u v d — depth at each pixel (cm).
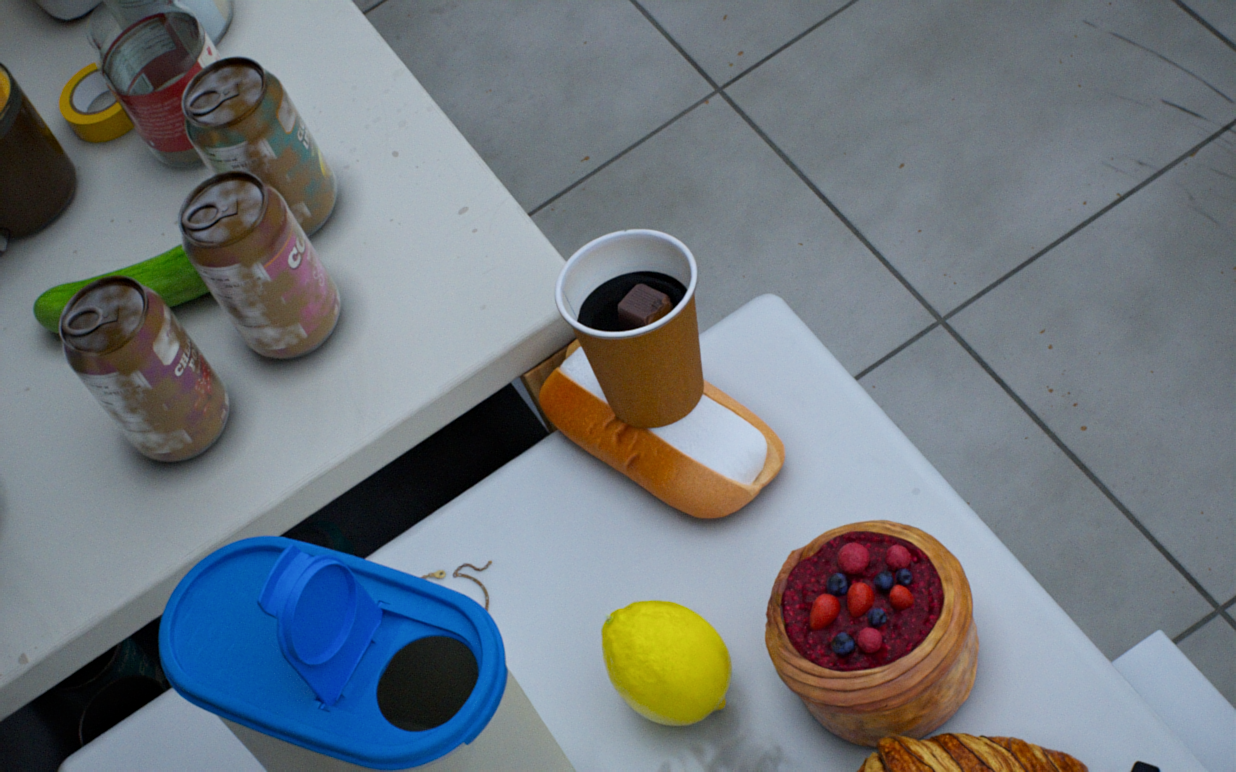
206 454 137.9
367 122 149.8
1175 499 221.0
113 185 153.3
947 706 118.4
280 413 138.1
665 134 266.0
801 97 263.2
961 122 254.4
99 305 131.4
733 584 128.4
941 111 256.1
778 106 263.4
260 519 134.7
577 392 134.8
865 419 132.0
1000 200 246.9
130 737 134.3
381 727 106.7
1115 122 248.3
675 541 131.1
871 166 254.6
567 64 276.8
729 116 264.7
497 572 133.4
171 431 134.7
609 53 275.8
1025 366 234.3
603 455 133.4
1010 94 254.7
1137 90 249.9
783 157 259.2
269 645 111.1
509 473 137.1
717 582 128.8
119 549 135.8
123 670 175.3
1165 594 215.7
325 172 143.7
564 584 131.6
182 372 132.8
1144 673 120.5
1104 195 243.4
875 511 128.4
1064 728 118.0
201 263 132.4
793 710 123.0
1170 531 219.2
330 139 149.9
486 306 138.1
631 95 271.0
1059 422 229.4
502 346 136.1
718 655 120.9
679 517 131.9
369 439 135.2
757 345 137.1
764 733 122.7
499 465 187.6
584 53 277.0
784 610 118.0
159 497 137.1
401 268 141.8
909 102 258.2
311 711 108.3
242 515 134.6
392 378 137.1
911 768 112.6
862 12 267.8
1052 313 236.9
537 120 273.1
